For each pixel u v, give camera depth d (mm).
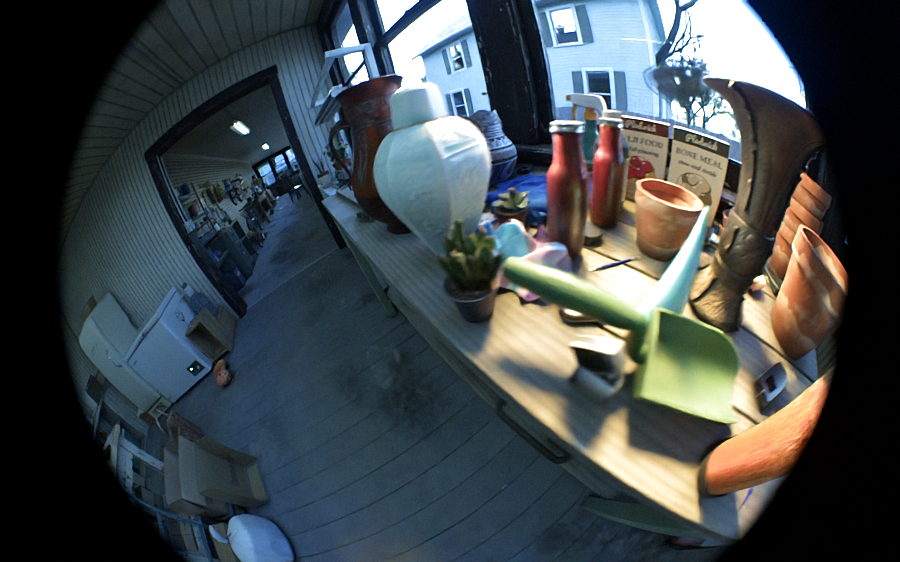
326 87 1589
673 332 142
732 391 75
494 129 470
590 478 415
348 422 918
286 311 1762
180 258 1179
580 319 206
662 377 132
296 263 2511
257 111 2623
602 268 261
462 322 251
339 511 528
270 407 991
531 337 215
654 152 287
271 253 3149
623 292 223
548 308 237
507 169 514
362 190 366
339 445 814
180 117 684
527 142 653
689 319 129
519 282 179
